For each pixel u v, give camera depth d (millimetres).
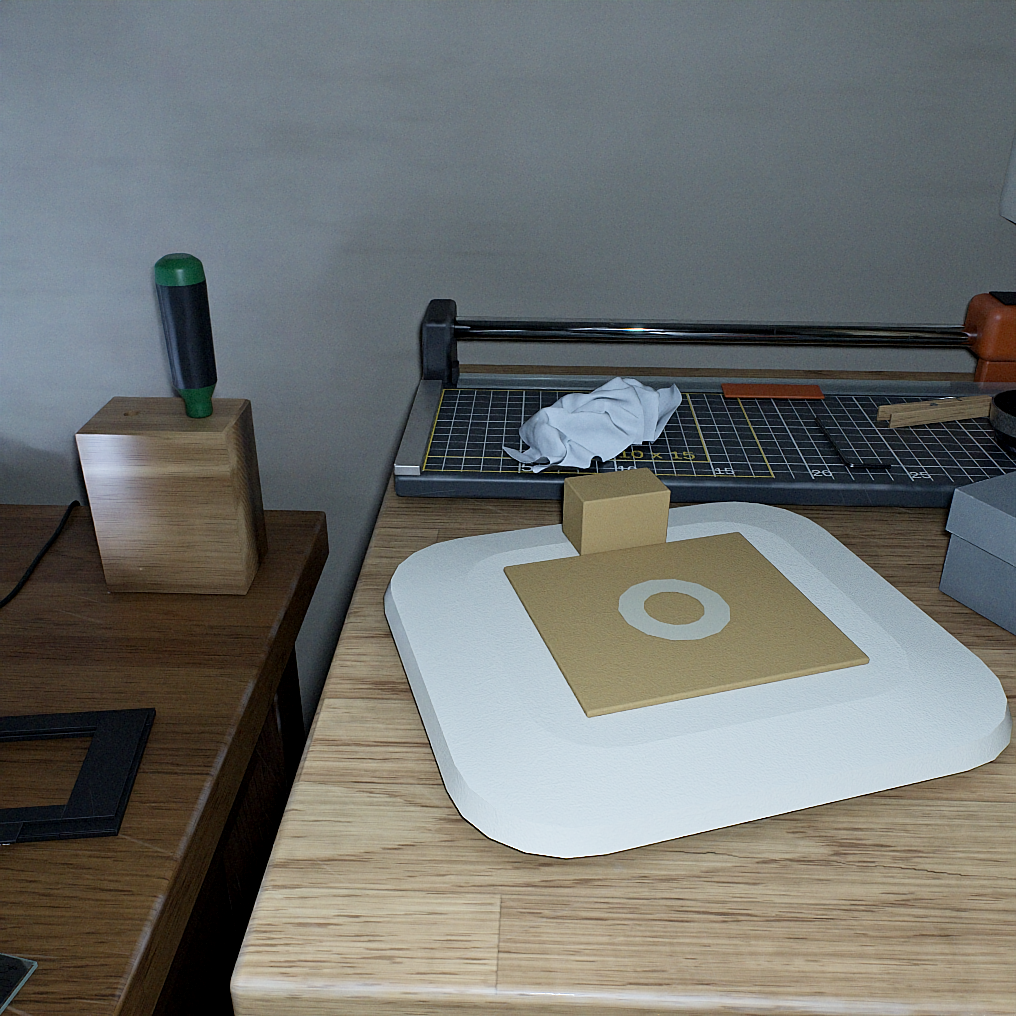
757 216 701
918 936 290
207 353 620
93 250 729
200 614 650
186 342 609
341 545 835
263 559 712
